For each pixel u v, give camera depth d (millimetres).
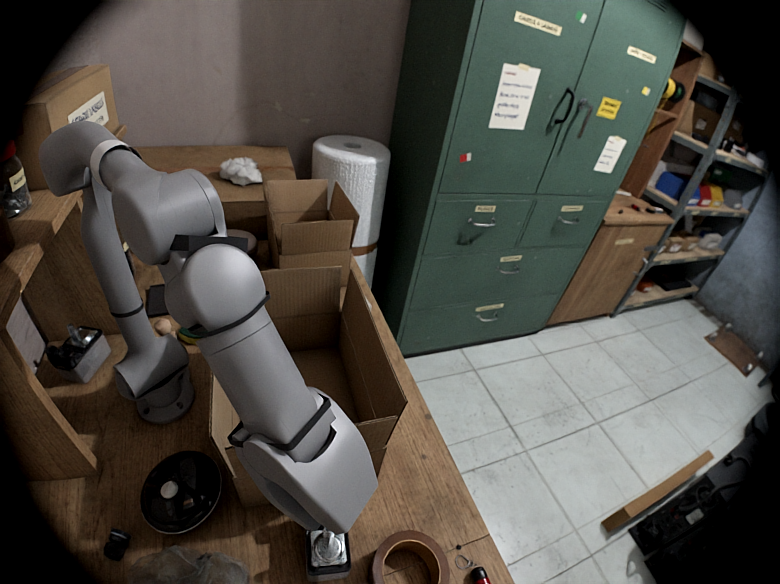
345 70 1391
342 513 299
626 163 1570
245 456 309
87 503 482
